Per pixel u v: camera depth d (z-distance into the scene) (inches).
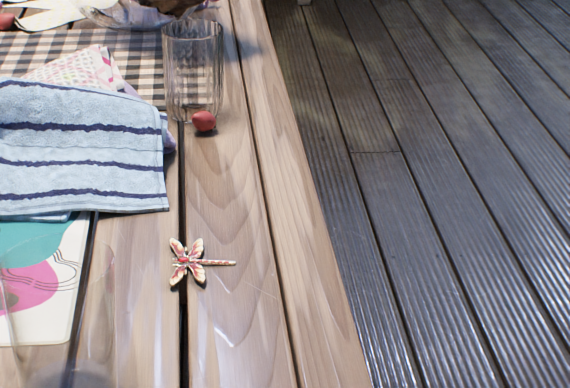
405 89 122.97
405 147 106.93
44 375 25.60
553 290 80.32
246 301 28.57
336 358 25.97
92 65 39.34
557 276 82.38
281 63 133.11
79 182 33.87
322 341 26.68
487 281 81.84
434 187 97.95
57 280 29.80
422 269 83.95
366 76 127.55
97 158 35.08
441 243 87.94
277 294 28.87
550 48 136.26
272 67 47.02
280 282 30.01
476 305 78.63
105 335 27.18
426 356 72.65
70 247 31.62
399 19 150.15
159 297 28.87
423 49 136.94
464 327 75.90
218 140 39.24
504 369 71.00
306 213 33.43
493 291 80.43
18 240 32.12
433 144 107.59
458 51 135.80
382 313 77.99
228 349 26.45
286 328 27.35
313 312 27.97
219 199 34.53
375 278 82.65
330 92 122.72
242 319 27.73
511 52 135.16
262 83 45.06
